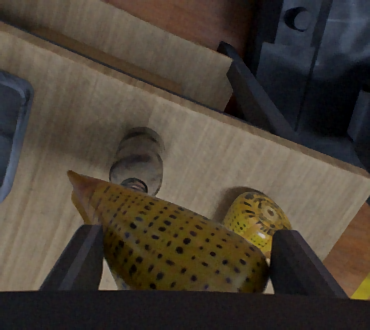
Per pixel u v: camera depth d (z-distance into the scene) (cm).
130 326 8.0
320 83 102.9
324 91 103.8
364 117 87.1
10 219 39.0
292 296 9.0
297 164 37.0
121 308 8.4
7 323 8.1
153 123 35.2
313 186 37.9
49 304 8.5
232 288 13.5
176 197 38.3
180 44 87.7
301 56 98.0
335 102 105.0
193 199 38.4
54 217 39.0
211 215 39.1
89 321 8.1
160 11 111.6
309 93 103.9
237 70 81.0
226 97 92.5
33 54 32.8
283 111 103.5
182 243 14.4
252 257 14.6
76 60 33.7
